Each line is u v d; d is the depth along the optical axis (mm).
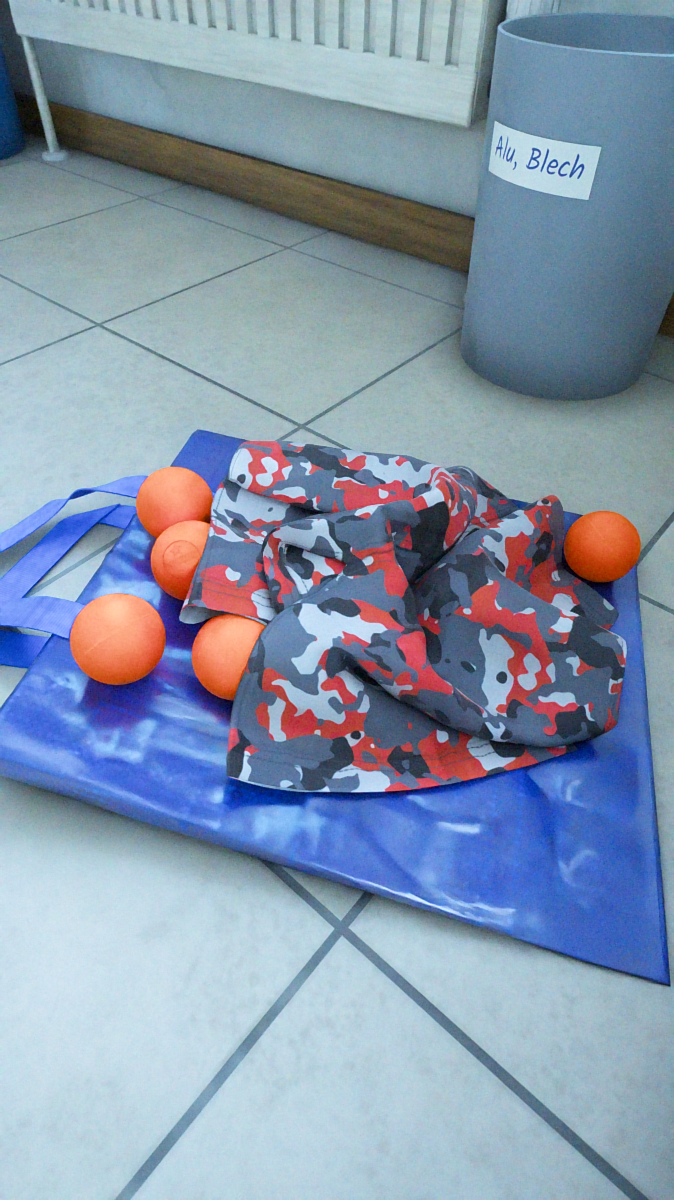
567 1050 290
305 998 302
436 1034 293
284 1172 262
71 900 330
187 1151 266
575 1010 300
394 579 379
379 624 370
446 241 848
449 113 675
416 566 414
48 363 688
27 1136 268
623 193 516
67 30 953
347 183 904
